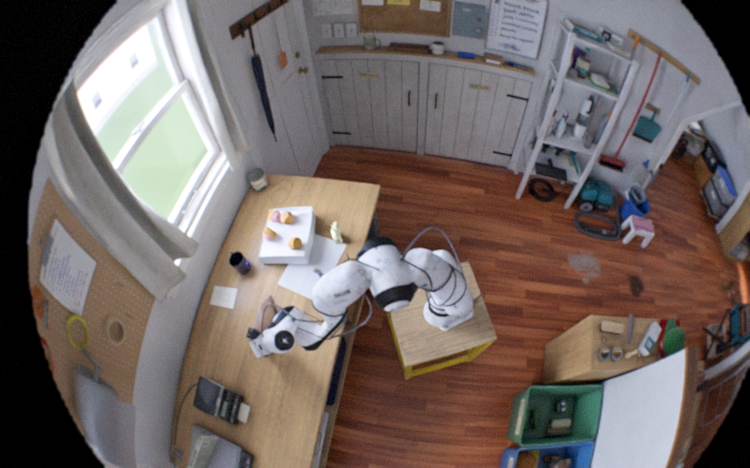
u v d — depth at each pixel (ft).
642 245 7.421
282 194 5.413
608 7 3.657
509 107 7.067
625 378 4.121
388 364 6.261
